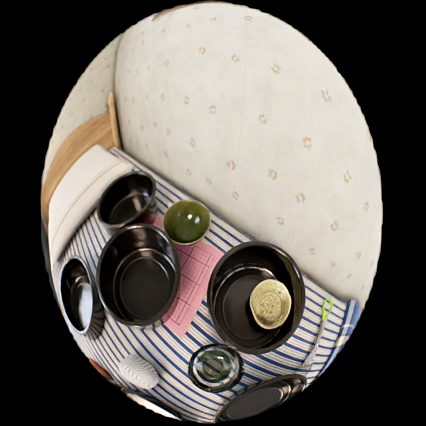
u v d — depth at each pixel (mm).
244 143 427
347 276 340
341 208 299
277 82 272
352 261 308
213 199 631
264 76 283
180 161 646
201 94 422
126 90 634
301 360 225
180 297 355
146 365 200
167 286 367
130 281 362
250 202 519
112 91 697
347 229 301
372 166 146
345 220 299
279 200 441
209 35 275
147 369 189
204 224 444
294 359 236
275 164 396
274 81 275
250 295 363
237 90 350
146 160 832
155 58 419
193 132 523
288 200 419
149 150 762
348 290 344
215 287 355
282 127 330
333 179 290
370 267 213
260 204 495
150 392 174
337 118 205
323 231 373
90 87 484
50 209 339
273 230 508
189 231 455
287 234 476
